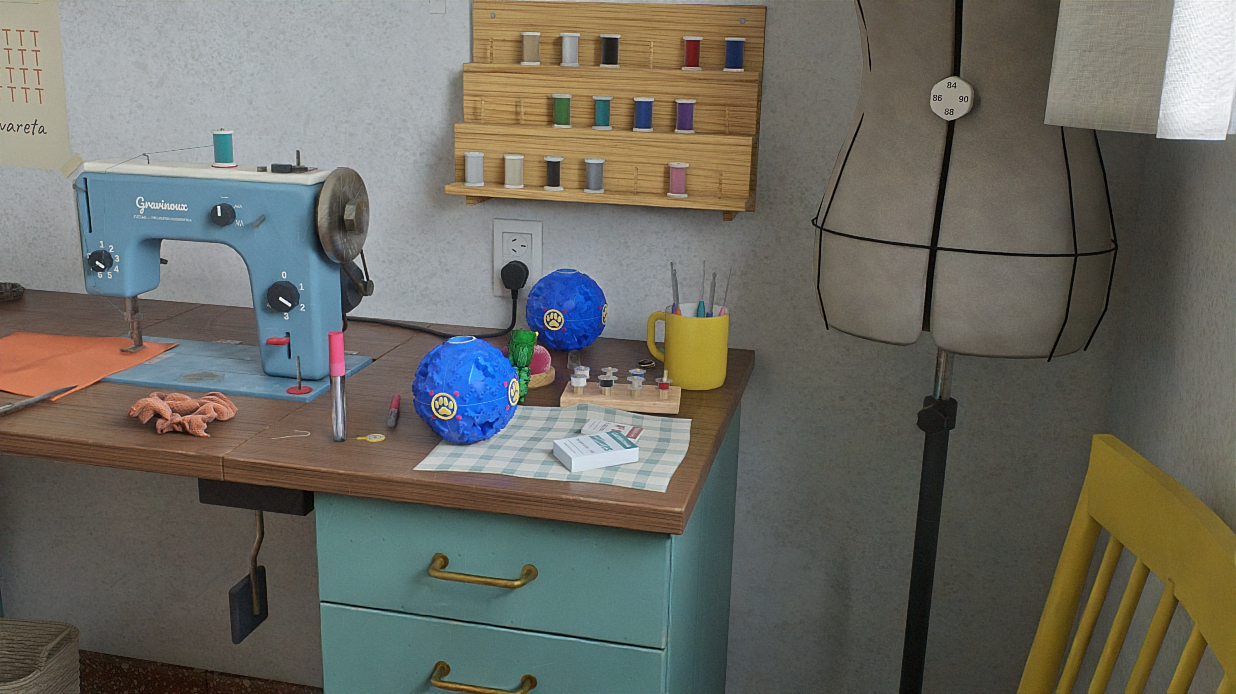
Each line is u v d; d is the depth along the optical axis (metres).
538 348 1.469
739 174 1.524
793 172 1.595
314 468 1.182
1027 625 1.684
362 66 1.697
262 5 1.709
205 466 1.211
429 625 1.225
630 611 1.166
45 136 1.847
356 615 1.243
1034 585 1.667
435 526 1.192
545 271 1.714
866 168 1.292
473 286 1.746
